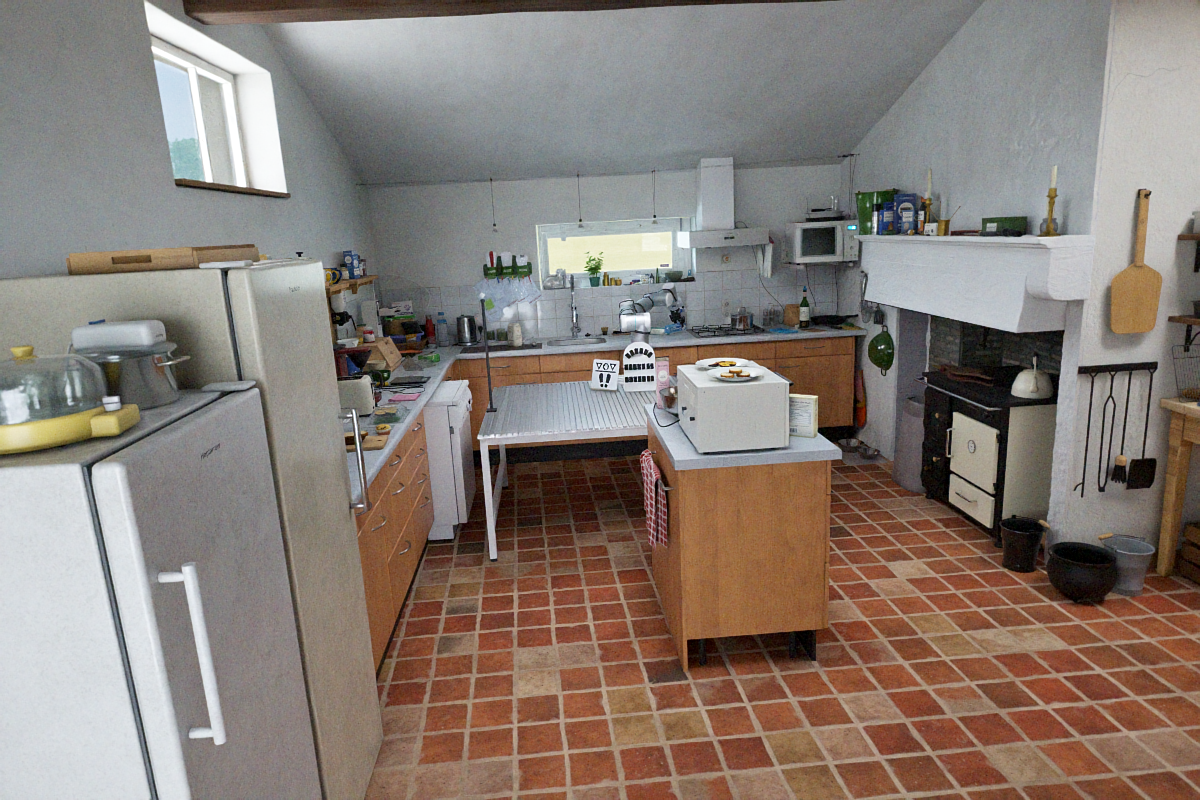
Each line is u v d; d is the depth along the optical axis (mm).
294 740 1834
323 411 2229
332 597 2201
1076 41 3356
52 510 1194
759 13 3985
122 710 1277
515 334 5790
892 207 4928
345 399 3744
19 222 1963
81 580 1222
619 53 4271
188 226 2893
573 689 2983
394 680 3110
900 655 3095
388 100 4611
